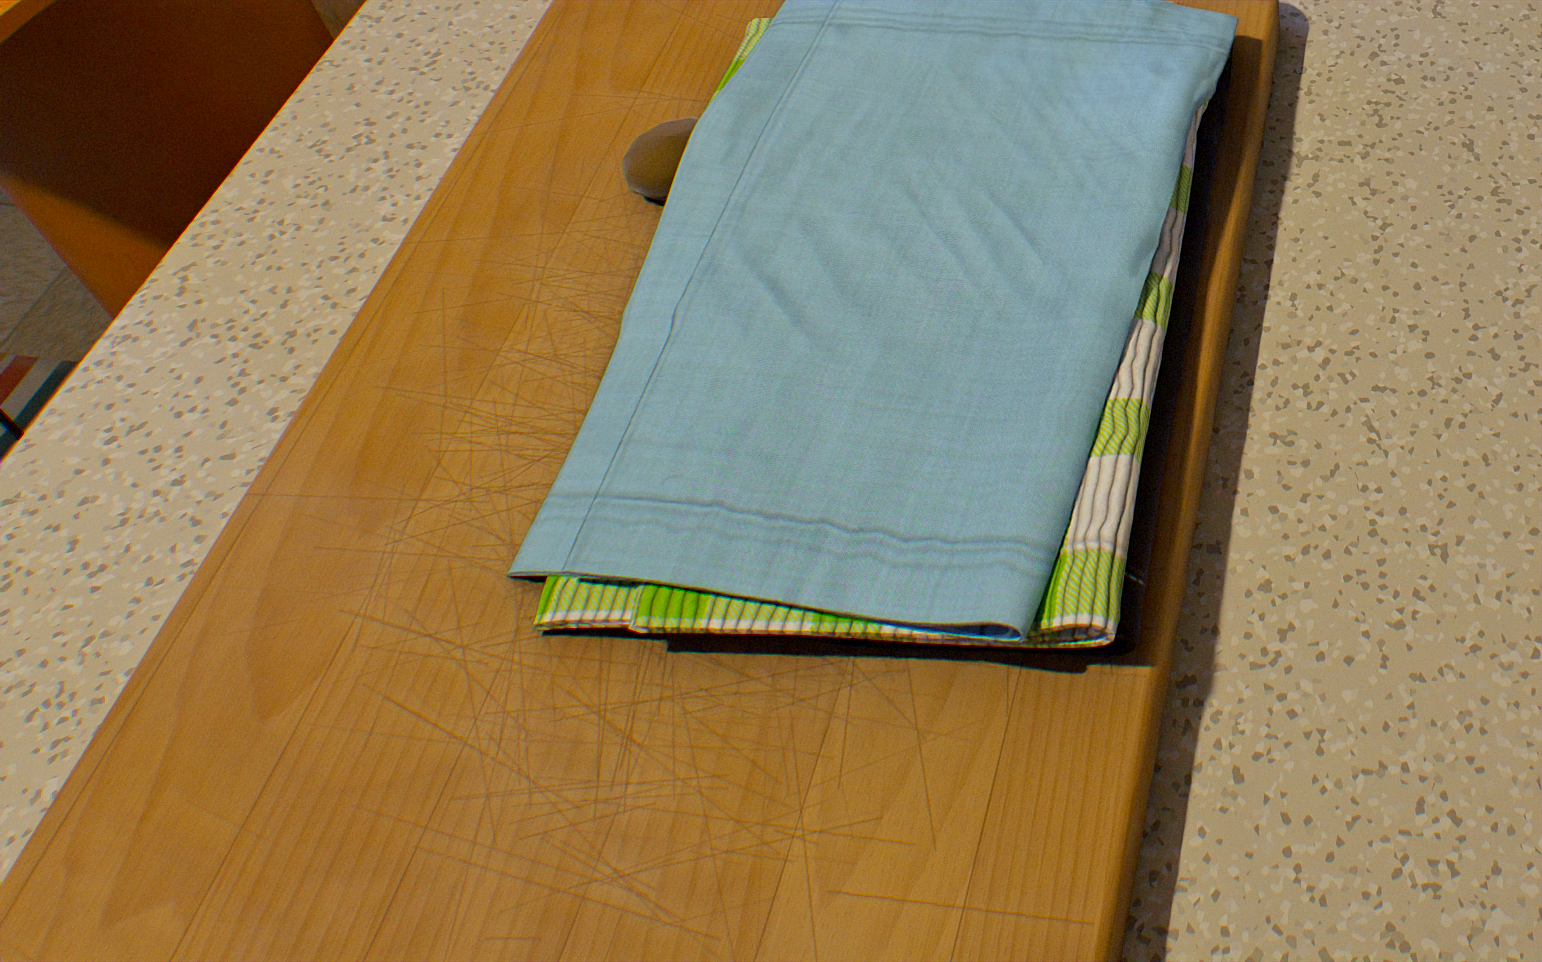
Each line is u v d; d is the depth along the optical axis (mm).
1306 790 419
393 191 567
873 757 405
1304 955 392
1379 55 602
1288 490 478
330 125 590
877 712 413
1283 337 516
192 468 492
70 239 825
